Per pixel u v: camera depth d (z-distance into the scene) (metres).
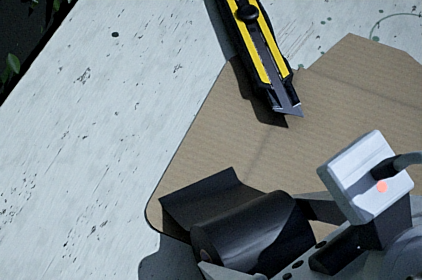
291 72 0.740
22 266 0.655
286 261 0.590
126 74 0.765
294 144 0.719
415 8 0.815
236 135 0.724
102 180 0.701
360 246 0.424
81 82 0.759
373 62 0.772
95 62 0.773
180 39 0.790
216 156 0.712
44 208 0.685
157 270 0.654
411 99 0.748
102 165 0.709
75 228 0.675
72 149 0.718
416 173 0.704
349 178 0.388
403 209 0.400
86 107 0.744
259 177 0.700
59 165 0.709
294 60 0.777
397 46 0.787
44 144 0.721
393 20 0.806
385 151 0.393
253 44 0.761
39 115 0.738
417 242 0.385
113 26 0.798
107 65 0.771
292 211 0.596
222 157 0.711
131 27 0.798
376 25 0.802
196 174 0.701
